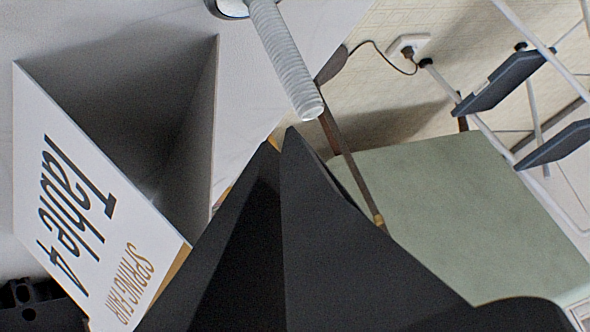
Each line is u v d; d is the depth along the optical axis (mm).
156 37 196
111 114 225
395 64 2155
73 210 214
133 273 210
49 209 229
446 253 2066
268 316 116
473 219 2215
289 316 84
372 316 75
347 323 77
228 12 188
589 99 1887
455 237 2128
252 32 215
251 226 122
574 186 3501
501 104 3010
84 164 187
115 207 189
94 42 186
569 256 2271
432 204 2190
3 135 209
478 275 2054
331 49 247
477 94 2019
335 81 2085
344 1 221
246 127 278
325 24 229
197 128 217
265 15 178
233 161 305
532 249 2225
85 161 185
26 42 175
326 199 105
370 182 2151
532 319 65
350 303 79
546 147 1968
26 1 162
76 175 195
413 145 2356
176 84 224
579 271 2239
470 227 2184
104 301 247
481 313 67
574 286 2181
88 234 217
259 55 230
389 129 2694
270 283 121
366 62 2054
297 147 130
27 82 181
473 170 2388
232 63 227
